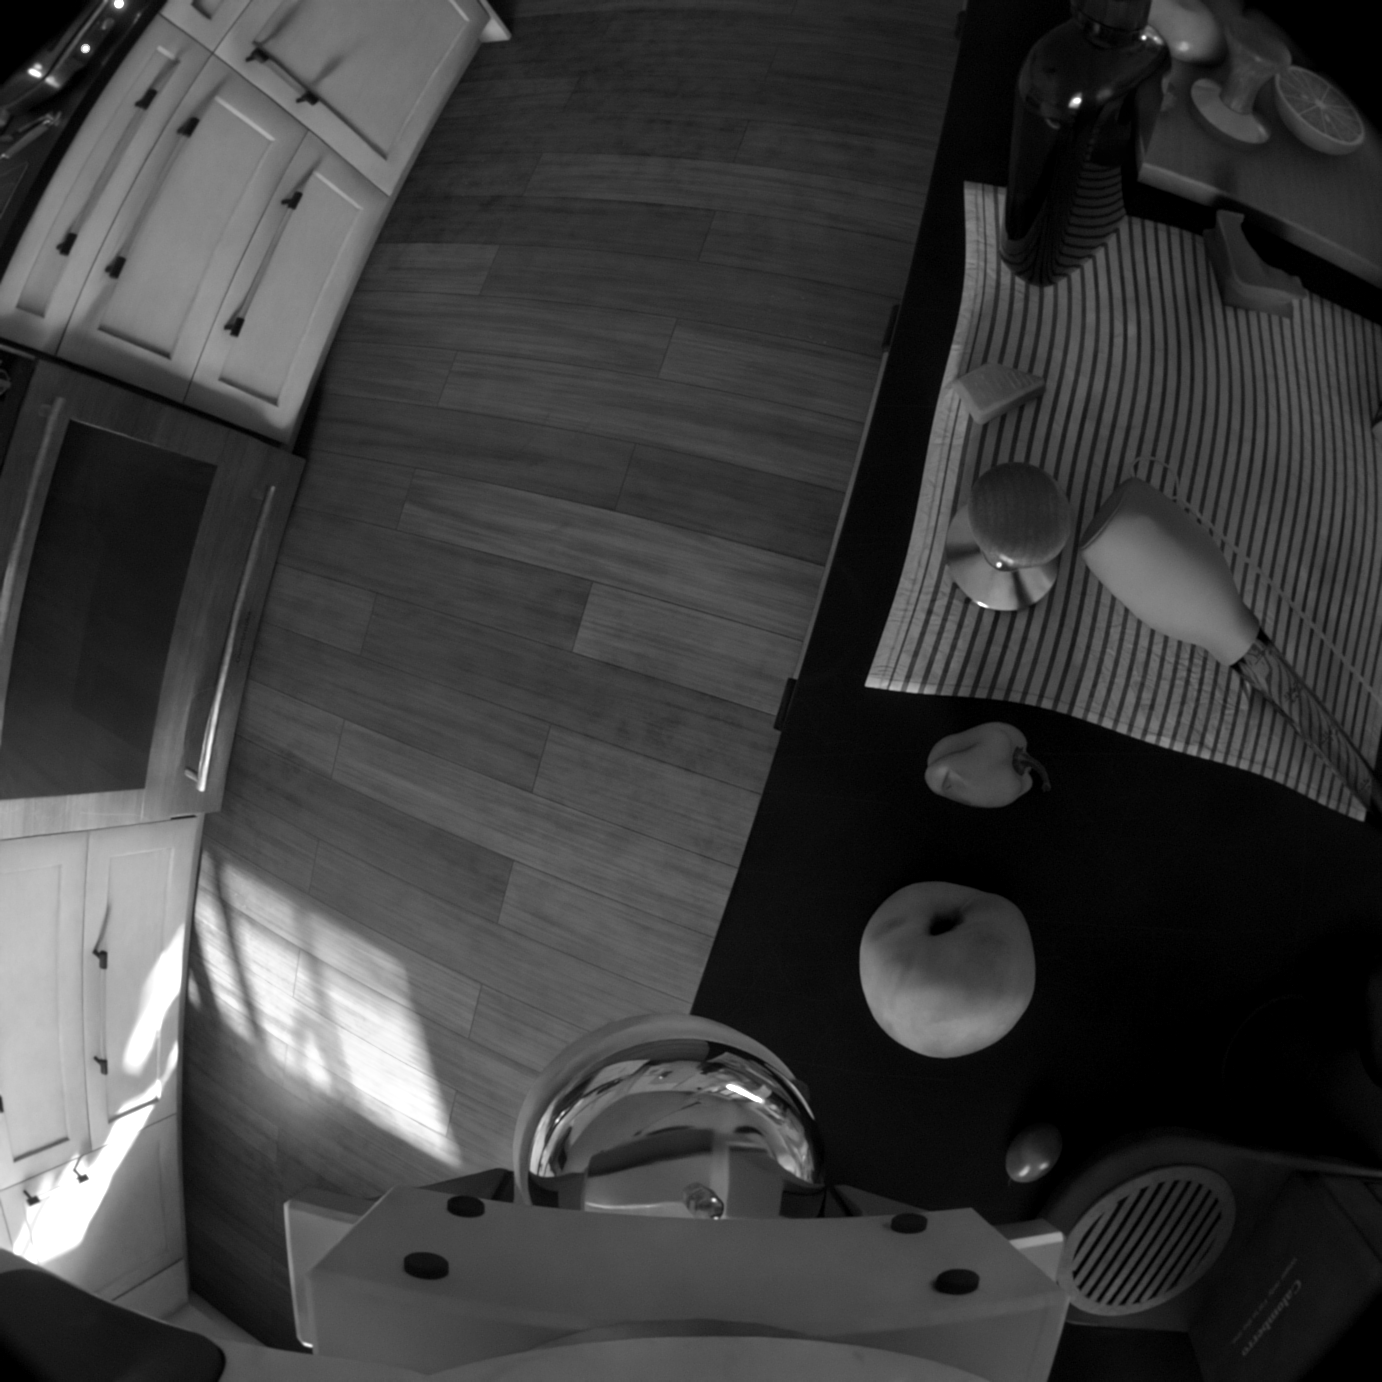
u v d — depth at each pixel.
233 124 0.993
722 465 1.368
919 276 0.400
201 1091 1.711
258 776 1.626
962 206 0.392
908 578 0.403
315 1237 0.121
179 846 1.511
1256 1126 0.344
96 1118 1.331
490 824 1.477
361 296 1.576
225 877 1.658
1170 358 0.363
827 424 1.322
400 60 1.256
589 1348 0.055
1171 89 0.308
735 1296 0.089
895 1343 0.079
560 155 1.456
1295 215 0.312
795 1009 0.419
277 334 1.349
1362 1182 0.289
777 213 1.339
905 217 1.278
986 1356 0.078
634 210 1.412
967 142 0.389
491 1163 1.486
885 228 1.288
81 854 1.241
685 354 1.385
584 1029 1.431
